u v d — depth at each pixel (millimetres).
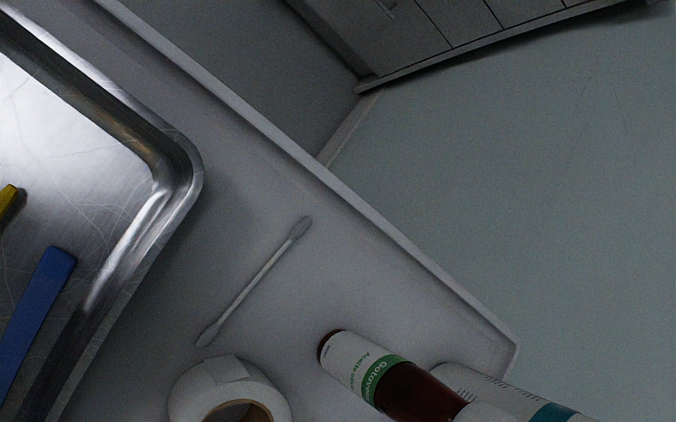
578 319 292
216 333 148
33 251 114
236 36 960
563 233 361
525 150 487
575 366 267
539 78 561
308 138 1090
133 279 113
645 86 373
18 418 108
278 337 167
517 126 532
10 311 109
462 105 698
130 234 132
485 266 418
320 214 175
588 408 235
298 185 169
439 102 779
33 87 110
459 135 639
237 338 157
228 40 950
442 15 709
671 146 305
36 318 107
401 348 206
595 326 275
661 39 386
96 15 118
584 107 442
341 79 1138
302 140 1081
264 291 163
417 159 694
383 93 1085
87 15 117
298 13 1037
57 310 119
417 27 779
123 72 128
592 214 345
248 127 150
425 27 766
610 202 335
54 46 95
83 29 118
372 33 876
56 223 118
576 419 141
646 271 265
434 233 526
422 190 617
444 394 116
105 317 108
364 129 999
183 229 144
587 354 265
